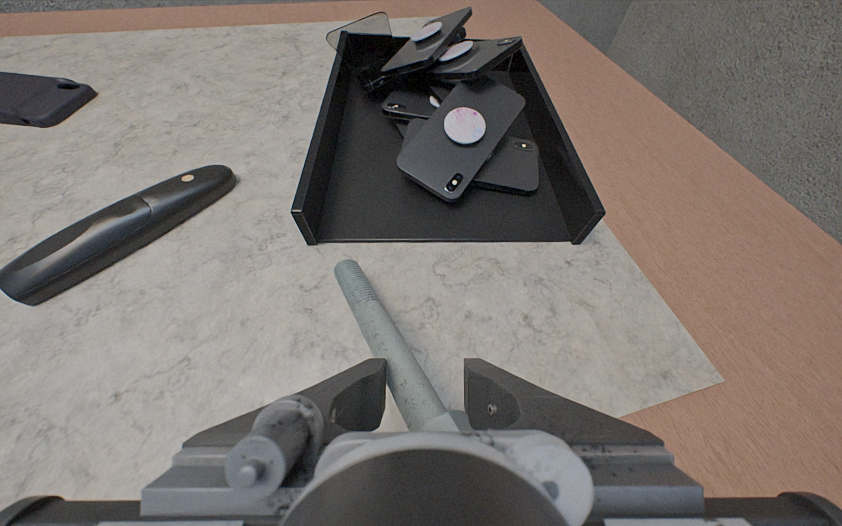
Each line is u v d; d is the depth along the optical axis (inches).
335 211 10.75
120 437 6.88
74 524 2.33
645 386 8.05
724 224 11.67
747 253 10.92
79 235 8.74
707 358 8.56
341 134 13.25
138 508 2.49
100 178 11.33
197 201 10.37
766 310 9.64
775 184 23.15
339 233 10.21
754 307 9.68
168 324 8.38
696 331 9.12
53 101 13.11
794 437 7.63
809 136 20.97
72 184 11.10
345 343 8.31
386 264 9.80
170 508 2.42
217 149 12.55
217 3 24.30
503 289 9.49
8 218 10.11
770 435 7.63
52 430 6.89
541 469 2.02
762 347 8.94
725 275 10.33
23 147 12.07
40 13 19.18
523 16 22.79
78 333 8.13
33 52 16.23
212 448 2.87
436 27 13.39
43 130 12.71
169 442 6.87
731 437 7.57
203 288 9.03
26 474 6.44
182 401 7.34
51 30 17.96
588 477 2.02
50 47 16.62
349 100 14.78
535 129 13.54
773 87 22.31
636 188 12.59
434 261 9.96
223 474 2.61
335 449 2.18
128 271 9.23
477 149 11.05
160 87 14.93
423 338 8.50
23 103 12.73
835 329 9.38
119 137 12.69
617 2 31.43
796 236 11.50
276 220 10.61
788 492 2.65
